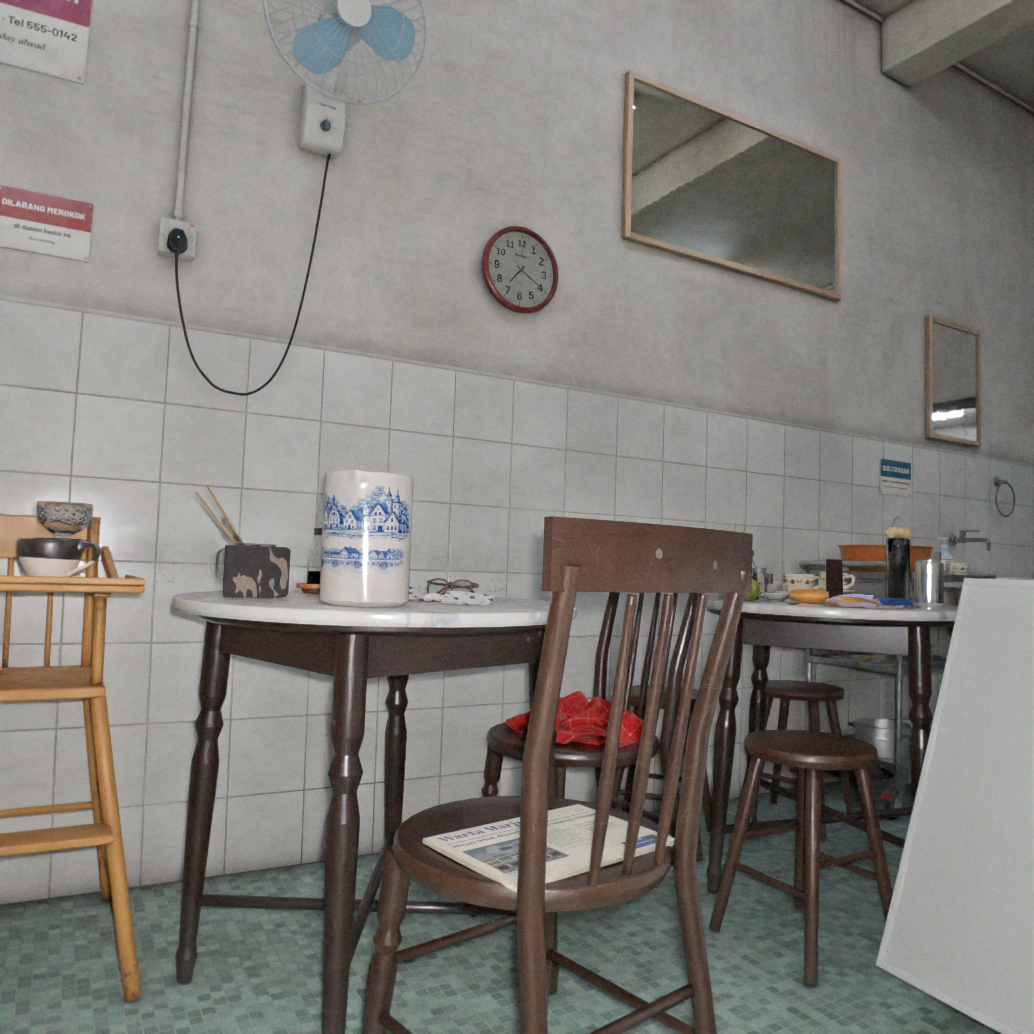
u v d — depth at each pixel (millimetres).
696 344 2920
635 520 2752
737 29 3081
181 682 2026
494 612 1300
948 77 3780
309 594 1683
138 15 2020
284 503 2169
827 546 3227
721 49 3034
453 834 1107
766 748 1746
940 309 3671
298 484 2189
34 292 1892
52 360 1903
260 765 2116
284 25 2207
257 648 1451
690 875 1090
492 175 2522
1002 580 1542
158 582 2007
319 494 2218
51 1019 1376
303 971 1594
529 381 2567
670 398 2852
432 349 2404
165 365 2029
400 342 2354
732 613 1085
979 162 3882
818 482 3212
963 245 3784
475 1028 1419
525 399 2551
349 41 2116
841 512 3275
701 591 1002
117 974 1542
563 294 2641
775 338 3124
